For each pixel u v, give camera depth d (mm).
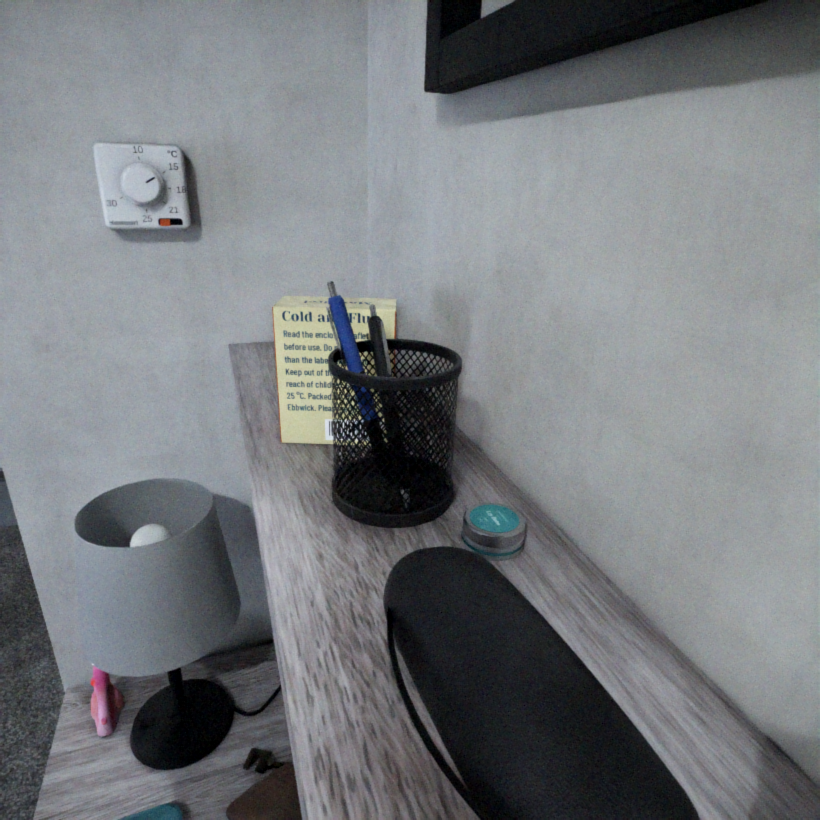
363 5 617
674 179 243
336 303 343
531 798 164
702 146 228
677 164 240
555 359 342
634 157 264
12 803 1434
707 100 223
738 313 220
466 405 475
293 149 648
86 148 585
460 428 492
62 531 727
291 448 444
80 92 567
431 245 514
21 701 1706
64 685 811
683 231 241
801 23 186
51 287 622
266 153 641
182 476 751
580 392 322
